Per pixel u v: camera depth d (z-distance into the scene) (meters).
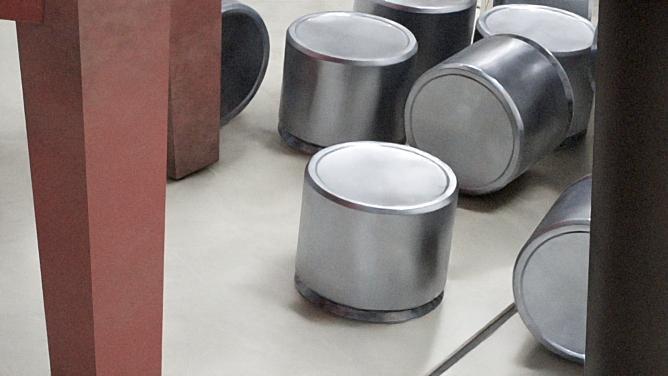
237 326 0.711
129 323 0.599
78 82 0.559
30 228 0.764
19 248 0.748
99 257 0.582
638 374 0.548
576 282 0.696
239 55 0.858
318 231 0.717
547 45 0.867
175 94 0.790
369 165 0.735
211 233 0.775
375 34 0.858
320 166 0.730
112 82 0.565
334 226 0.711
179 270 0.745
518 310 0.709
